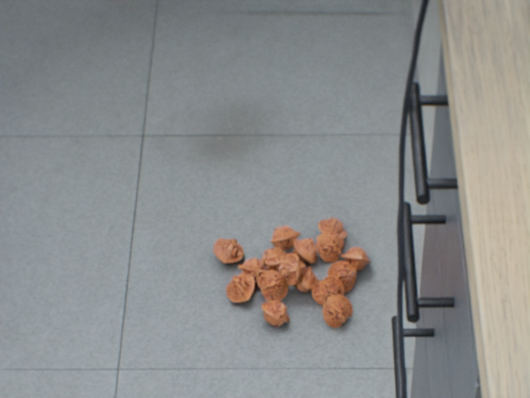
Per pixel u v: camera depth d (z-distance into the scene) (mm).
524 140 1078
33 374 1991
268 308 2030
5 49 2478
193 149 2302
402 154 1282
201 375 1987
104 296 2088
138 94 2395
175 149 2302
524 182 1047
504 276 984
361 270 2119
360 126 2336
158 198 2226
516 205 1031
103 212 2206
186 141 2315
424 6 1222
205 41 2489
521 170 1056
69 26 2521
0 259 2140
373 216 2196
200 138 2319
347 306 2040
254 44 2482
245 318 2058
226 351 2016
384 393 1964
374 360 2003
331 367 1995
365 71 2431
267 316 2032
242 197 2226
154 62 2451
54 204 2219
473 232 1014
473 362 1166
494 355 937
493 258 996
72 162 2283
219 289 2096
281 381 1979
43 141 2317
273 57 2458
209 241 2162
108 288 2099
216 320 2055
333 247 2113
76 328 2047
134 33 2506
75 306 2076
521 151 1070
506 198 1036
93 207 2214
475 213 1026
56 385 1977
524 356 936
